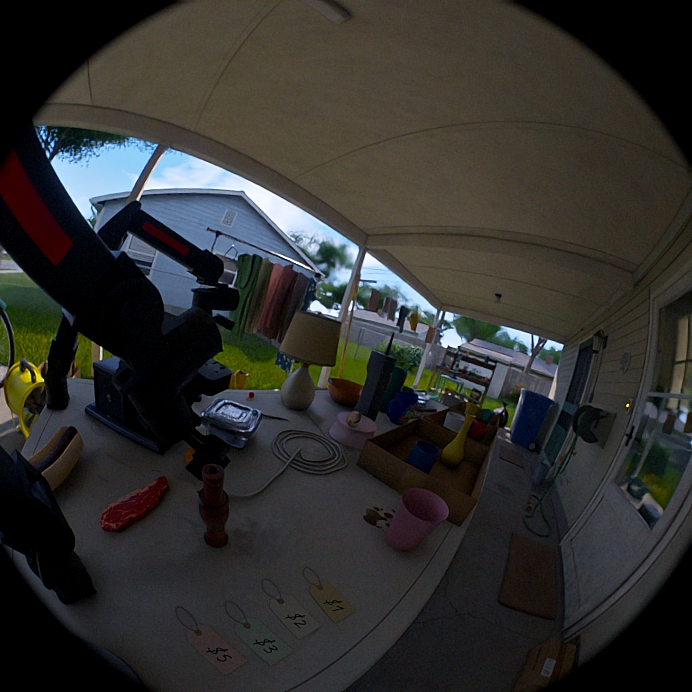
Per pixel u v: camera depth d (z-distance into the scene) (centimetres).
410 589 17.8
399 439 65.5
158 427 16.8
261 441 46.6
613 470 61.0
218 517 16.9
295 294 204.4
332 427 61.2
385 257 331.3
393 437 60.5
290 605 13.3
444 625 38.1
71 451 12.8
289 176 177.6
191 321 18.7
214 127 96.6
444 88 48.2
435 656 22.2
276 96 71.7
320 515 30.4
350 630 11.1
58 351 17.6
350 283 300.9
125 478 19.1
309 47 32.9
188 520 19.6
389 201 188.7
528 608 32.0
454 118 67.3
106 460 19.1
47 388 15.7
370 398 71.4
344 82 59.3
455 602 50.6
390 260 342.4
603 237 77.6
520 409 319.8
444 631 34.7
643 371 59.2
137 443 26.8
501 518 117.2
